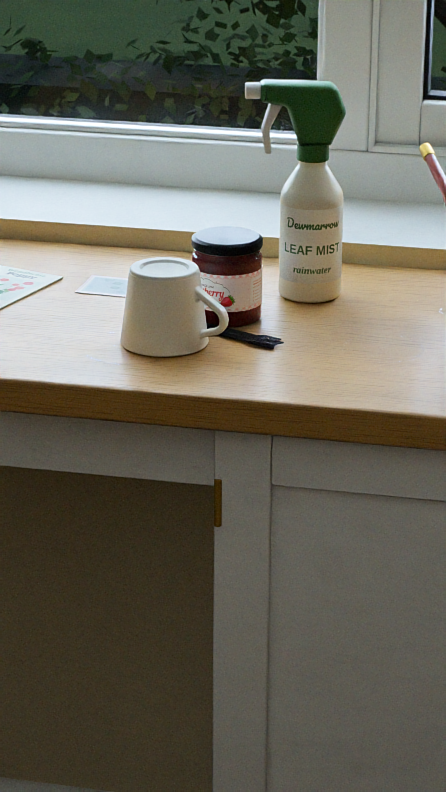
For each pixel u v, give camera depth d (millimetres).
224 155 2191
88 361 1752
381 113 2155
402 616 1741
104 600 2231
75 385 1701
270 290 1940
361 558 1730
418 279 1976
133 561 2206
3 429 1774
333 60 2127
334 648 1767
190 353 1768
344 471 1697
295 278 1895
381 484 1694
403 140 2160
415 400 1670
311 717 1797
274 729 1809
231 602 1765
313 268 1887
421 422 1643
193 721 2262
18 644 2276
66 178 2240
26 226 2091
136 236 2069
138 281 1753
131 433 1748
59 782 2331
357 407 1655
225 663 1788
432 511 1700
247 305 1832
